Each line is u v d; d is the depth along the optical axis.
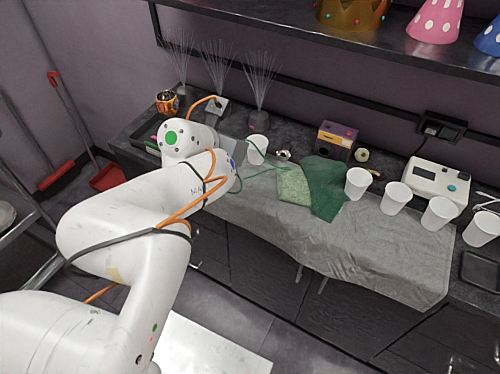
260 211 0.970
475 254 0.865
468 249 0.866
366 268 0.888
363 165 1.089
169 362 0.803
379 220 0.944
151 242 0.310
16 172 1.897
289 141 1.167
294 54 1.063
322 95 1.117
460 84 0.879
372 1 0.797
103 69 1.646
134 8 1.267
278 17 0.771
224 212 1.073
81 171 2.303
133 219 0.325
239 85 1.272
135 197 0.381
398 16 0.773
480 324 0.836
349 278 0.948
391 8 0.803
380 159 1.108
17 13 1.599
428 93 0.936
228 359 0.807
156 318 0.301
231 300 1.702
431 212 0.875
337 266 0.934
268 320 1.635
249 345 1.559
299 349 1.547
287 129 1.210
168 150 0.575
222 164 0.531
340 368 1.494
